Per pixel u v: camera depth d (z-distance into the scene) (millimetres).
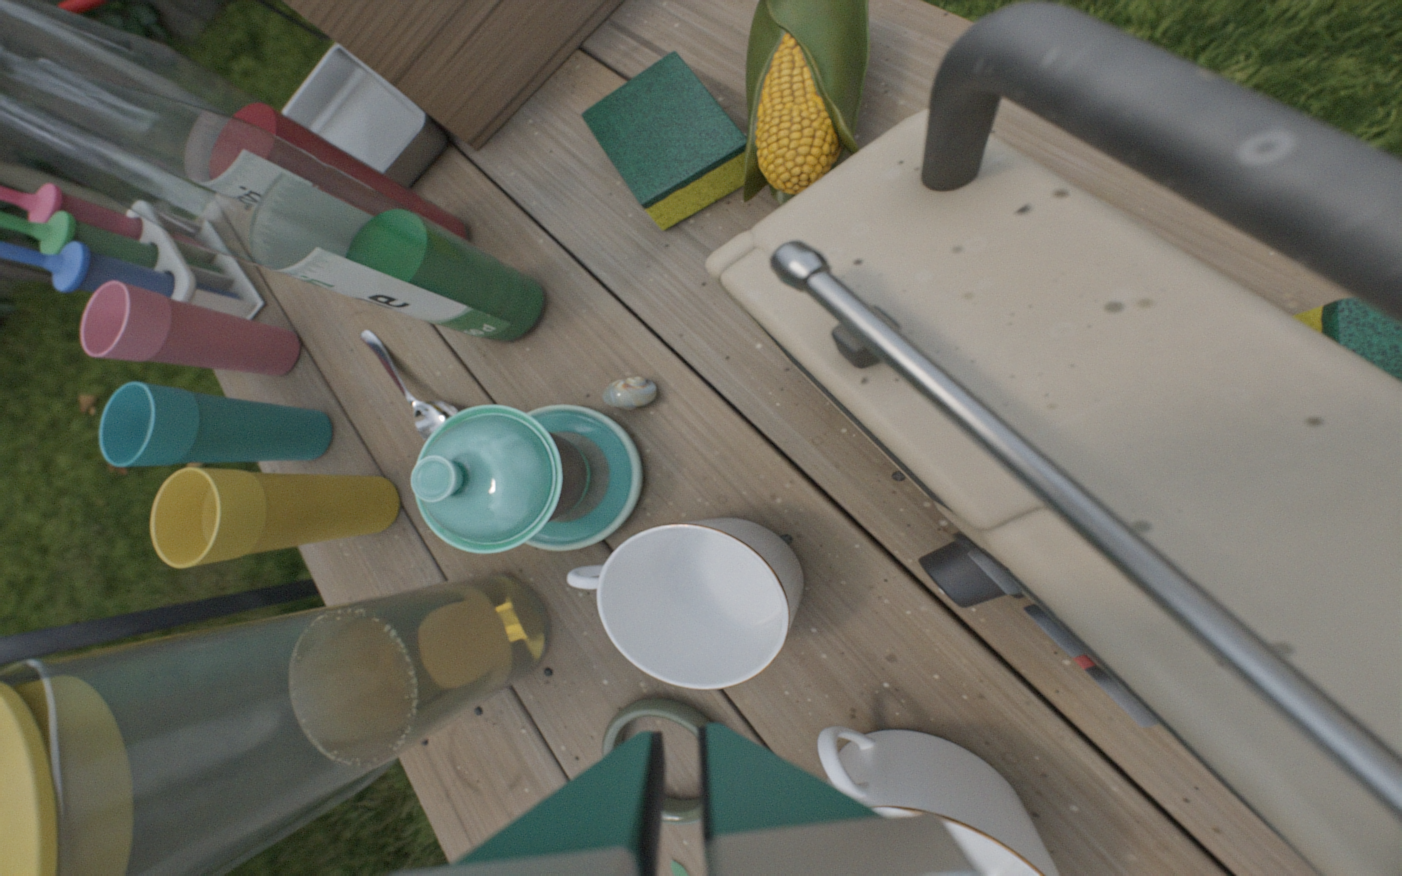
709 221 275
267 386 432
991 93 79
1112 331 92
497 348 328
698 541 251
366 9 260
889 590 217
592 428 281
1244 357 84
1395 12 734
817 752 221
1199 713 82
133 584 1967
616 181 304
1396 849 72
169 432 293
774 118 210
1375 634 75
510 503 211
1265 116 53
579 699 273
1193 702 83
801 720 225
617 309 293
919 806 156
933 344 104
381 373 373
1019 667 196
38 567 2368
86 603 2150
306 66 1916
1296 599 79
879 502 223
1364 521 77
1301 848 80
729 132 241
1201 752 86
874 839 55
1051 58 63
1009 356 98
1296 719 61
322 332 409
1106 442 91
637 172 258
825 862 52
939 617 209
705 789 75
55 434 2535
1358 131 728
